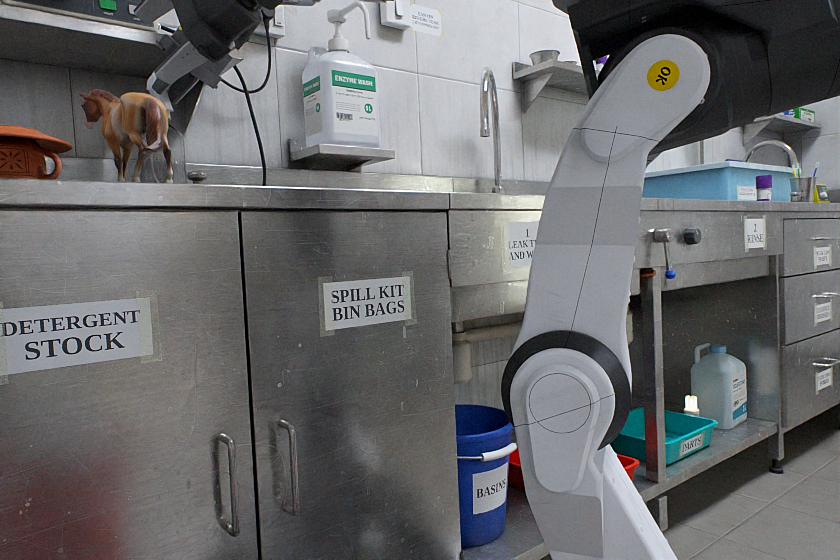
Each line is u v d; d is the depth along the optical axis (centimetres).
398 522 97.0
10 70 115.3
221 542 79.0
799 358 200.0
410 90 174.8
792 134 334.7
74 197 67.7
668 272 141.6
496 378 198.5
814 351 208.1
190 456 76.3
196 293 76.5
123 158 87.2
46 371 66.5
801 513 168.4
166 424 74.5
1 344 64.0
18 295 64.9
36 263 65.8
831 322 217.8
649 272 147.5
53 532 67.2
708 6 60.4
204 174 96.4
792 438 229.4
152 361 73.3
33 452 65.9
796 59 58.9
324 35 157.0
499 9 197.2
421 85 177.3
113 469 70.8
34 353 65.8
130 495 72.0
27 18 97.6
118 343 70.9
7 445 64.5
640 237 139.8
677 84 59.3
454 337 151.2
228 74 141.3
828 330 216.0
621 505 67.4
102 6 106.5
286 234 84.1
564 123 218.9
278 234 83.4
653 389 149.7
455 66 185.6
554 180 64.8
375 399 93.9
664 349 223.7
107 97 84.2
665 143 65.6
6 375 64.3
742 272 179.6
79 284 68.4
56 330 67.0
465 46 188.1
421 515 99.9
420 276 99.2
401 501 97.3
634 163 61.9
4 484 64.4
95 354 69.5
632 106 60.8
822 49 58.1
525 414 65.6
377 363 94.0
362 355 92.3
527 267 115.6
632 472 146.2
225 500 79.2
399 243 96.4
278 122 149.3
